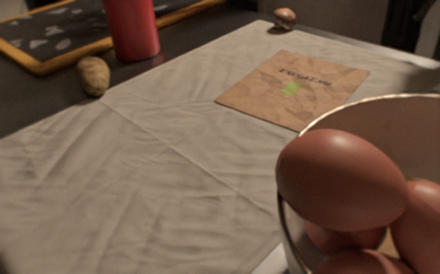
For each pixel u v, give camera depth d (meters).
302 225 0.302
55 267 0.322
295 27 0.718
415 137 0.340
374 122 0.333
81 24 0.753
